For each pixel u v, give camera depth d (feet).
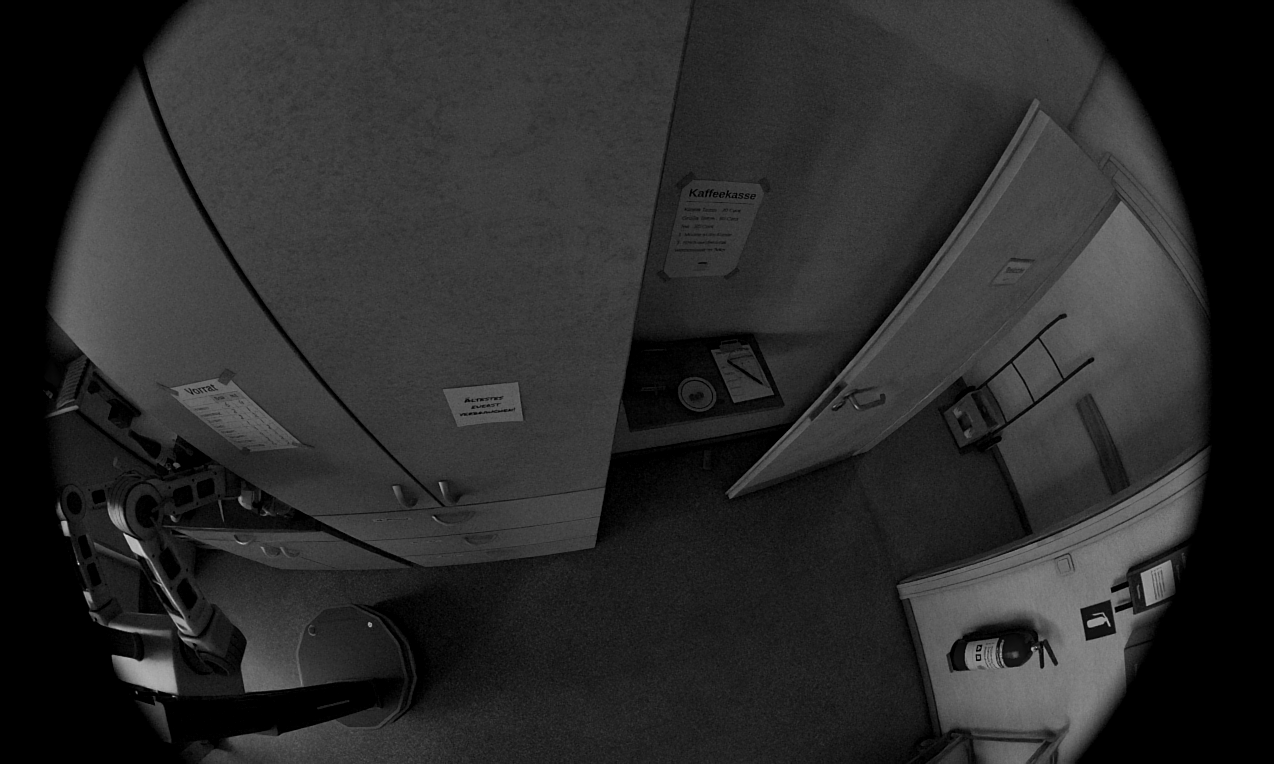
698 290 3.657
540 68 0.688
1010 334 6.944
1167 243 1.285
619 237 1.149
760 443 7.211
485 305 1.262
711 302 3.841
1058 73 1.571
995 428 7.596
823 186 2.812
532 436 2.134
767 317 4.236
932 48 1.713
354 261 0.971
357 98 0.614
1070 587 2.567
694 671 5.001
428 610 5.045
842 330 4.798
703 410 3.757
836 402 3.825
